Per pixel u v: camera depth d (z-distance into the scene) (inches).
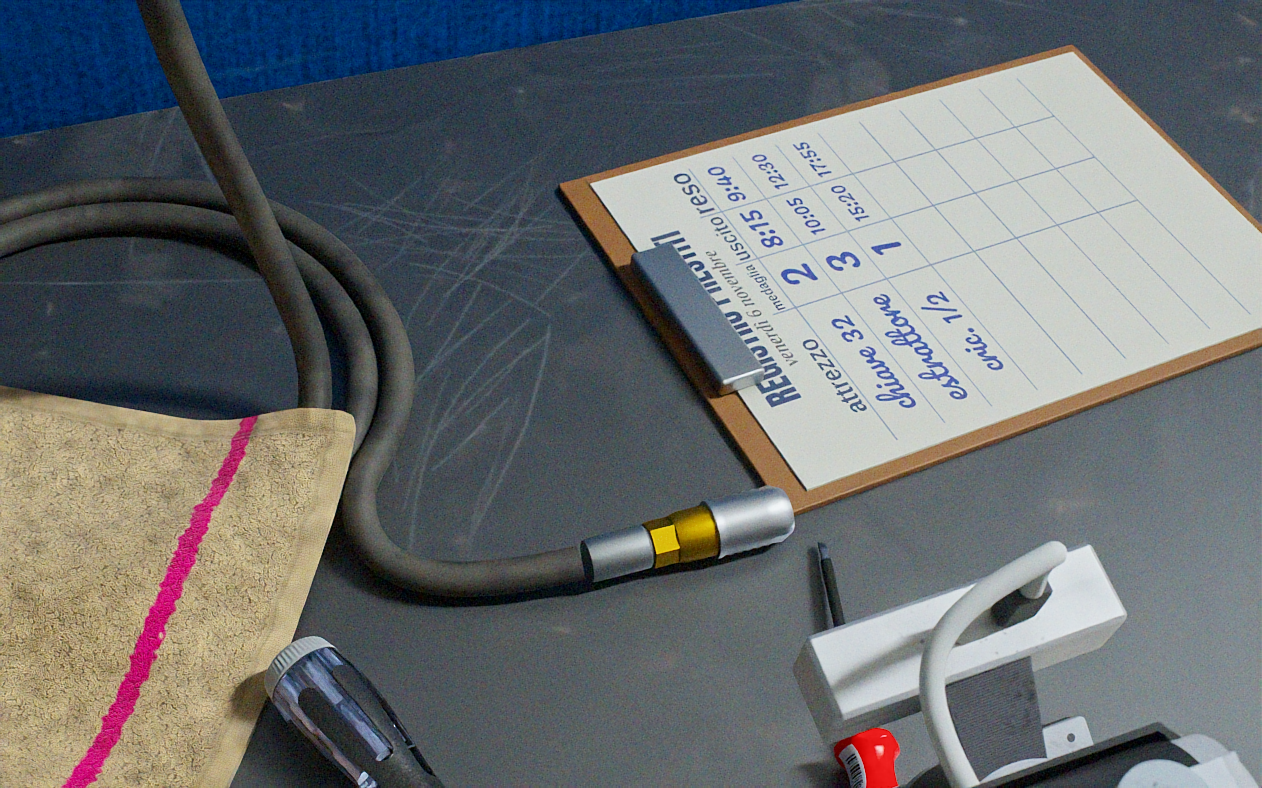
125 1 34.23
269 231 27.35
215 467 28.68
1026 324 32.23
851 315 32.12
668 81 36.79
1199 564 28.98
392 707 26.27
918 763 26.15
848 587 28.25
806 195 34.28
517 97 36.15
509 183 34.34
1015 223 34.09
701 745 26.15
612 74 36.84
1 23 33.61
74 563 26.85
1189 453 30.62
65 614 26.23
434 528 28.57
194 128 25.38
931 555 28.79
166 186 32.97
